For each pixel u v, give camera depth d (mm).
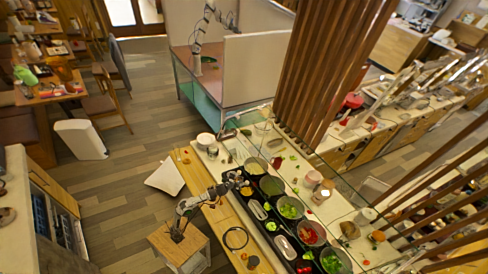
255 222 1488
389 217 1636
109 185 2574
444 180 2007
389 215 1705
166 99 3689
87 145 2568
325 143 2056
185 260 1415
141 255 2142
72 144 2521
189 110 3579
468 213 1644
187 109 3589
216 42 3303
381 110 2386
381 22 1101
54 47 2775
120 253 2133
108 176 2648
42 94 2243
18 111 2493
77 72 2551
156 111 3473
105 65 3240
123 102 3519
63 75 2346
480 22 3909
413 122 2781
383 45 5033
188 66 2785
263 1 2617
